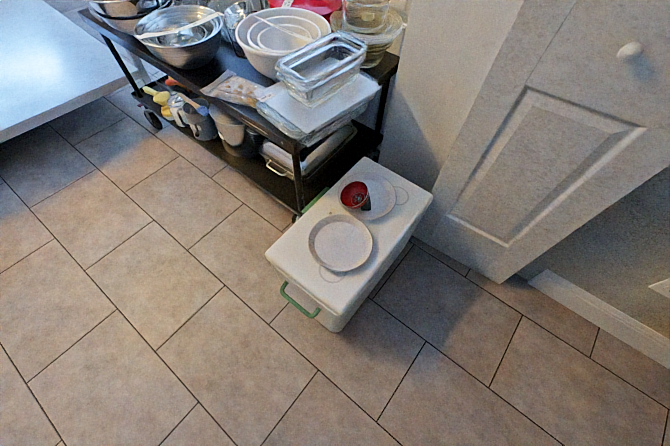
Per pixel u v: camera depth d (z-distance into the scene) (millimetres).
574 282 1133
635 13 521
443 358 1115
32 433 976
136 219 1411
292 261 922
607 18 544
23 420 994
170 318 1174
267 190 1240
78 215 1418
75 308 1188
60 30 1855
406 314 1199
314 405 1028
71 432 979
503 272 1192
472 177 968
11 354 1098
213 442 969
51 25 1884
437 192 1095
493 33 791
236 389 1049
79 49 1749
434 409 1028
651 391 1072
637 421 1023
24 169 1561
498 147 840
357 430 993
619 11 530
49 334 1135
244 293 1233
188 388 1049
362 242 950
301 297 1044
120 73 1635
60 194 1480
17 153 1619
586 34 574
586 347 1145
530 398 1051
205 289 1238
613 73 591
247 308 1200
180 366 1085
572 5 557
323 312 978
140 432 981
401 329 1168
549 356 1125
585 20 561
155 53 936
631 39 545
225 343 1129
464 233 1165
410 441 980
